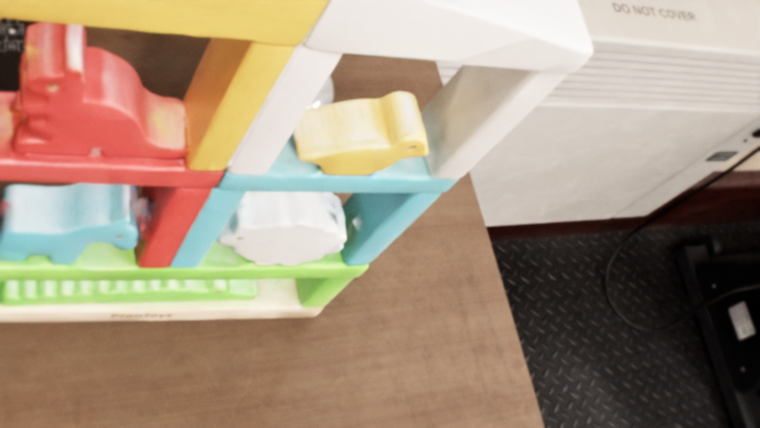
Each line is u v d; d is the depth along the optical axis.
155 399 0.315
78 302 0.306
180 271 0.287
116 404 0.309
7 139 0.209
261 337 0.343
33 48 0.187
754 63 0.924
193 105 0.223
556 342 1.494
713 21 0.891
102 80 0.199
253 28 0.177
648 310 1.615
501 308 0.396
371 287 0.373
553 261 1.567
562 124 0.956
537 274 1.539
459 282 0.393
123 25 0.168
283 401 0.336
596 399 1.479
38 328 0.308
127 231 0.254
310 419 0.337
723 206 1.681
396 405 0.355
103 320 0.318
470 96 0.239
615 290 1.600
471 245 0.404
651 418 1.512
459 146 0.245
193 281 0.317
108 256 0.277
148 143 0.216
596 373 1.502
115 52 0.369
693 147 1.122
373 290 0.373
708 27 0.882
